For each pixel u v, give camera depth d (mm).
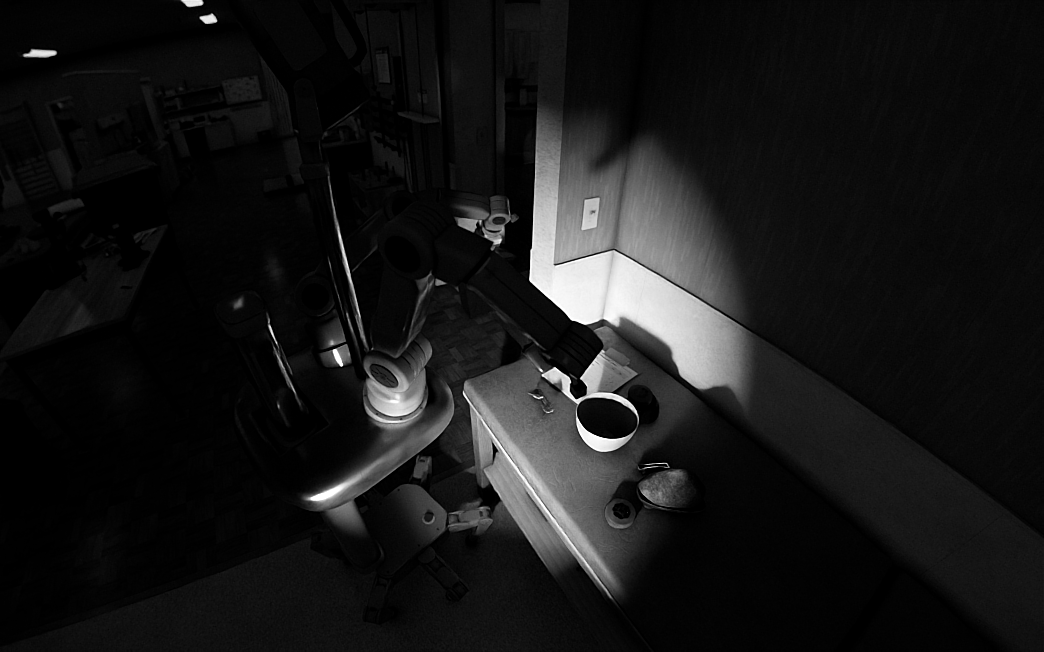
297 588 1439
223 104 8755
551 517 1079
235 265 3735
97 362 2507
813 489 1064
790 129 855
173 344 2701
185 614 1291
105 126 4326
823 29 699
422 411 920
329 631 1319
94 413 2105
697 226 1200
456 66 2266
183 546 1520
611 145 1291
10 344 1470
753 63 868
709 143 1065
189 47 7654
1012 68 441
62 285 1953
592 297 1647
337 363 1029
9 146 6372
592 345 579
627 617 854
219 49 8035
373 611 1195
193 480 1802
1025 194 489
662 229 1328
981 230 574
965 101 528
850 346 886
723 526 964
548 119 1204
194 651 1187
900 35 579
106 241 2407
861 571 825
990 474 636
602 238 1506
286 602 1389
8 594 1170
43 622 1127
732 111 969
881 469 866
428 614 1397
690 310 1320
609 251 1548
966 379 659
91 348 2641
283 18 513
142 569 1405
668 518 992
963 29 483
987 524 643
